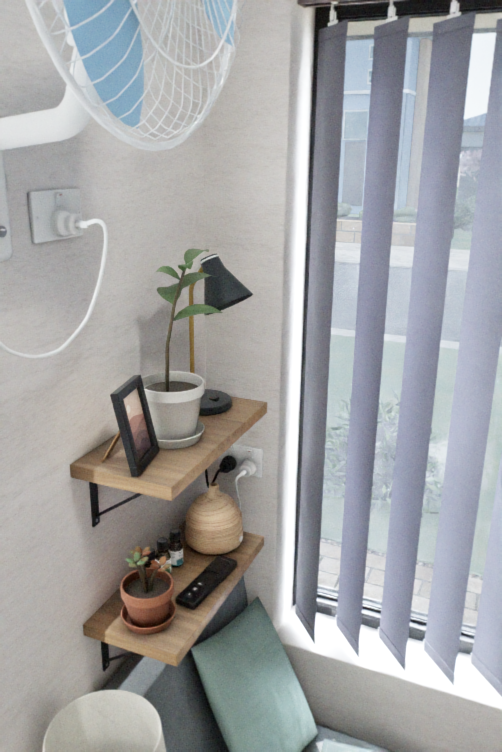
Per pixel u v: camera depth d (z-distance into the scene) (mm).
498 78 1254
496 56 1254
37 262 1004
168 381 1210
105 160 1124
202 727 1472
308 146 1485
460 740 1619
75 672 1253
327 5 1322
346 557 1688
